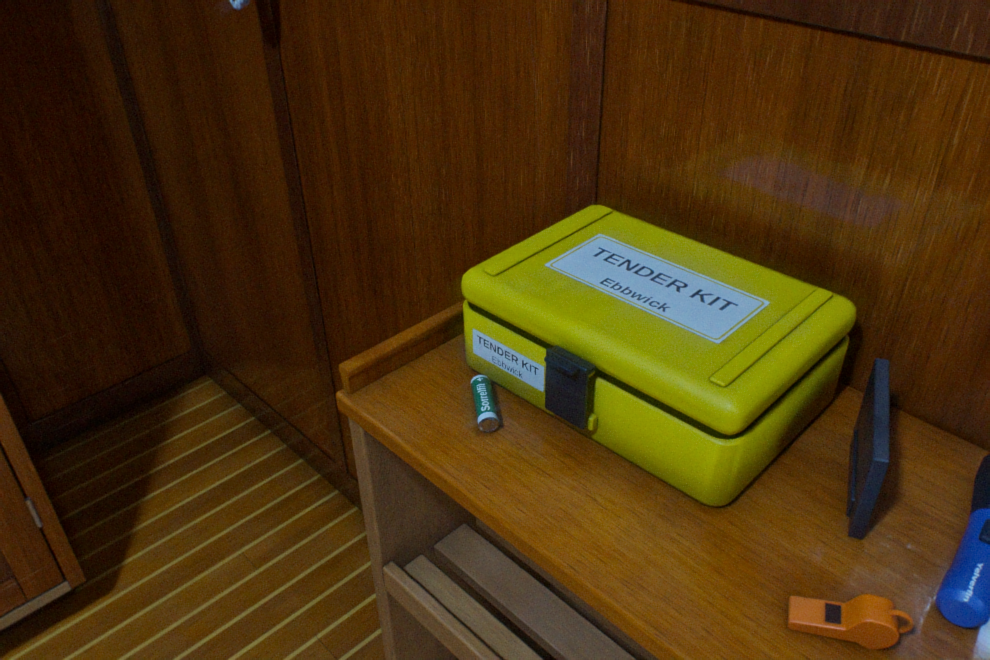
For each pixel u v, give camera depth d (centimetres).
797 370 51.0
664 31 60.9
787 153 57.8
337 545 137.2
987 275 51.4
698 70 60.2
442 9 77.1
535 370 57.8
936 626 44.8
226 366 164.7
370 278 107.9
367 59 88.7
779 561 48.5
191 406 167.1
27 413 151.9
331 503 144.9
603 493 53.1
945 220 51.9
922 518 51.0
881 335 58.4
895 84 50.7
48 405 154.1
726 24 57.1
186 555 136.0
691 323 53.5
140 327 160.7
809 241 59.4
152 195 151.2
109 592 130.3
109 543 138.4
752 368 49.6
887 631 42.6
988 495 48.9
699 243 62.2
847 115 53.6
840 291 59.3
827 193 56.9
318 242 114.3
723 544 49.6
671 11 59.8
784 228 60.4
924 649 43.7
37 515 110.6
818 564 48.3
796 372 51.0
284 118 106.1
